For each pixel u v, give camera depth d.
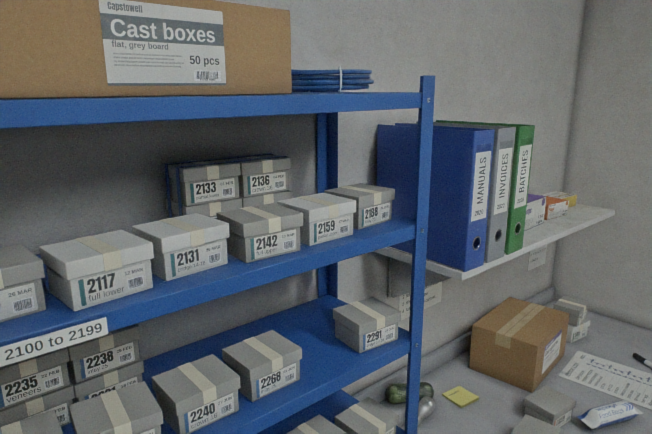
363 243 0.879
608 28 1.851
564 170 2.056
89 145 0.835
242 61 0.689
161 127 0.910
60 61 0.529
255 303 1.131
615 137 1.895
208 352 0.991
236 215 0.789
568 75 1.918
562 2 1.781
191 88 0.642
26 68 0.508
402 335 1.055
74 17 0.531
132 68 0.584
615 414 1.358
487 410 1.444
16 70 0.503
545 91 1.824
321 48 1.115
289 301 1.197
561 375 1.614
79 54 0.541
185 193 0.842
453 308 1.693
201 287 0.680
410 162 1.202
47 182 0.804
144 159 0.901
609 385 1.559
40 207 0.805
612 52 1.854
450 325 1.702
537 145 1.863
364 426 1.055
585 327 1.844
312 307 1.190
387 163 1.261
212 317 1.062
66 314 0.593
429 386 1.473
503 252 1.234
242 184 0.908
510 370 1.558
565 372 1.631
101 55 0.557
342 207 0.871
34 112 0.511
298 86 0.826
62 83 0.534
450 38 1.406
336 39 1.138
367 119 1.252
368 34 1.199
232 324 1.100
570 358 1.717
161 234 0.689
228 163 0.890
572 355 1.736
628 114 1.849
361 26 1.180
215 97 0.640
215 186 0.874
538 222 1.509
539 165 1.904
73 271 0.587
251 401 0.835
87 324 0.584
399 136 1.215
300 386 0.877
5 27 0.490
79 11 0.534
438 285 1.605
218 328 1.077
